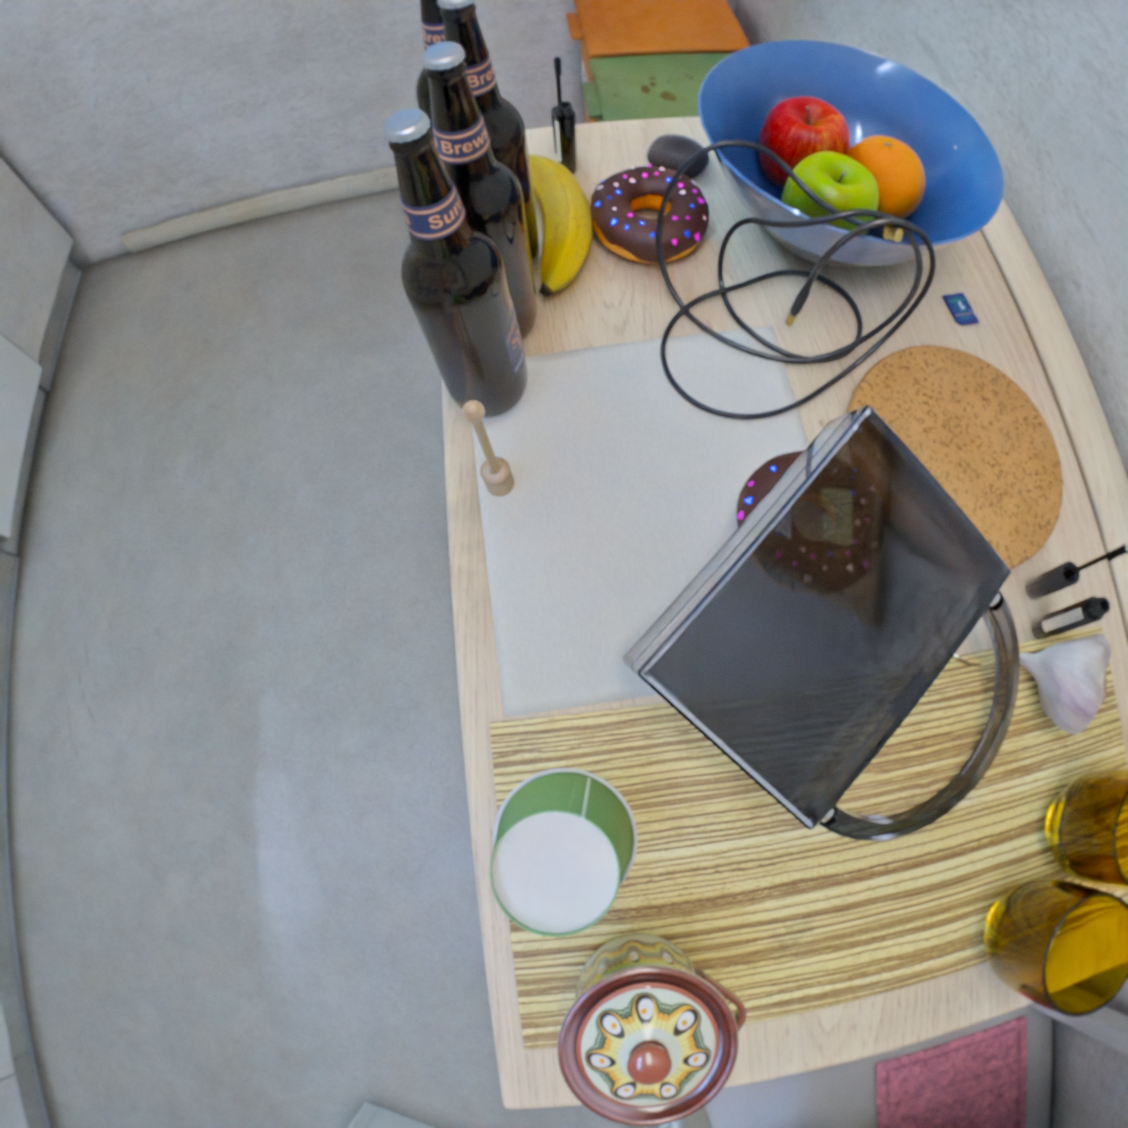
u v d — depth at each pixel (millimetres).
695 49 994
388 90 1248
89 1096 922
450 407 483
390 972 1017
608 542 446
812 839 383
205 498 1296
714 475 457
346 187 1486
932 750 394
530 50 1197
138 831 1098
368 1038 980
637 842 388
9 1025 915
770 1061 342
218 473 1311
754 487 417
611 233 487
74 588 1252
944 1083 495
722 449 462
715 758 401
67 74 986
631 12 1032
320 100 1238
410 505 1268
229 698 1171
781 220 423
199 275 1483
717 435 466
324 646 1194
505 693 421
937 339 484
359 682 1172
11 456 1199
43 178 1218
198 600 1231
